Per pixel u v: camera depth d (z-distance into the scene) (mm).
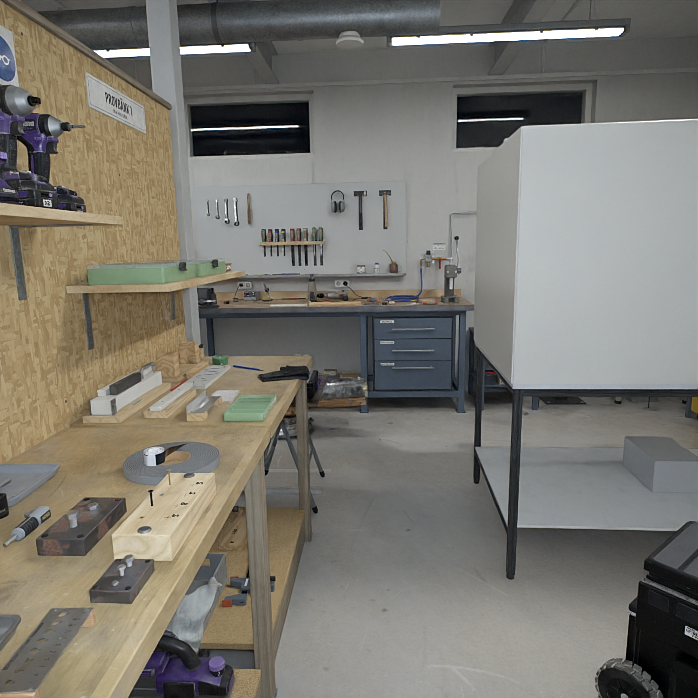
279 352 5154
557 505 2388
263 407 1621
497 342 2348
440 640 1906
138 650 675
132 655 662
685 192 1897
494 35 3550
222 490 1108
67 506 1052
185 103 4876
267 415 1600
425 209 4831
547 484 2598
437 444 3781
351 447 3757
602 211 1931
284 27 3029
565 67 4551
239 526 2357
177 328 2384
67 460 1284
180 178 2370
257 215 4896
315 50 4597
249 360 2393
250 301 4861
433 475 3273
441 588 2195
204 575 1991
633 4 3827
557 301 2002
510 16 3959
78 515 914
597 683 1617
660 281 1959
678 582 1441
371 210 4830
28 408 1367
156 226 2168
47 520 998
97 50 3710
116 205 1837
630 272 1962
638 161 1891
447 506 2882
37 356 1405
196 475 1074
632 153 1888
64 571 838
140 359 2012
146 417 1595
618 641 1885
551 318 2016
